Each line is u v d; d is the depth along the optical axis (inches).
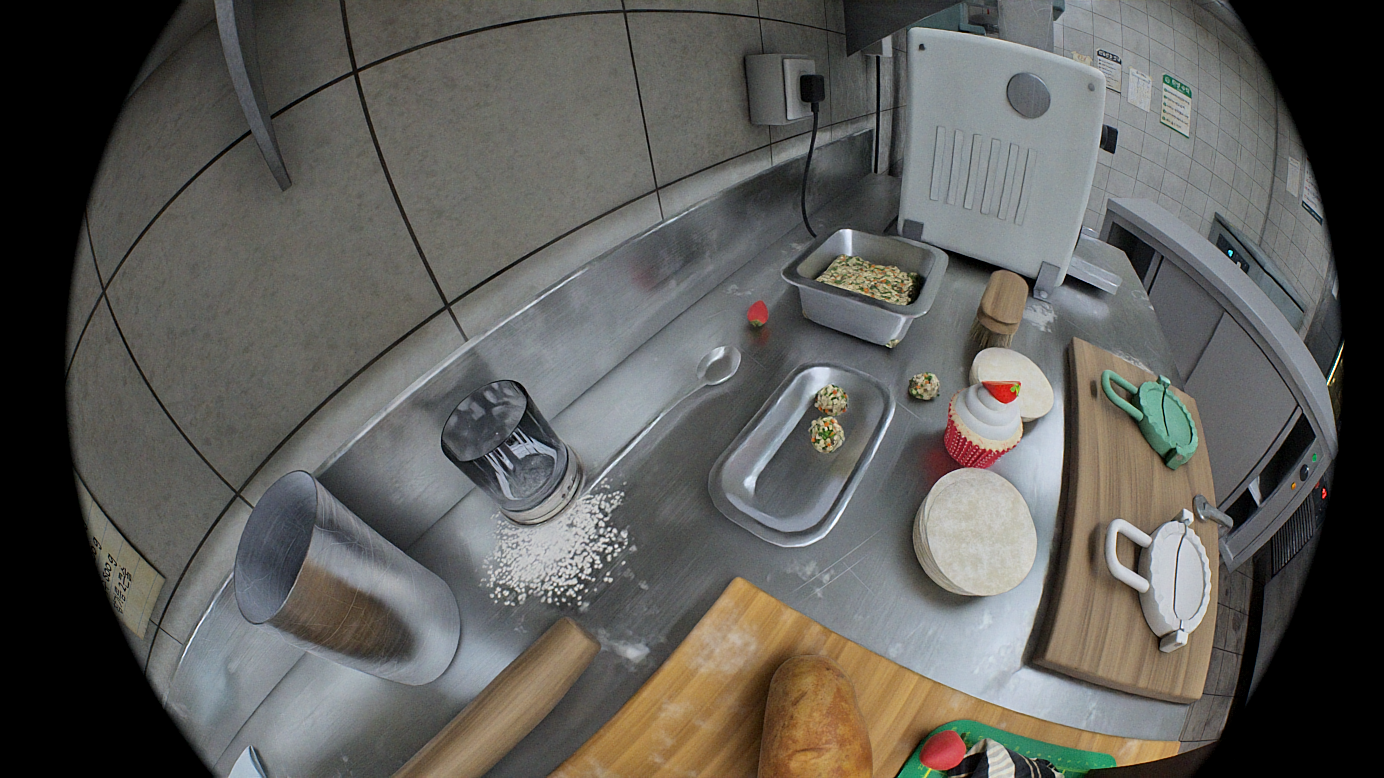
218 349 4.56
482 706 5.77
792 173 22.26
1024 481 9.68
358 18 4.38
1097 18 34.41
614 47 11.06
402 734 5.47
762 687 6.42
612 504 11.57
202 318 3.93
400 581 6.93
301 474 6.02
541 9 8.34
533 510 10.52
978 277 18.48
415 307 9.66
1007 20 10.75
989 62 11.60
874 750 4.85
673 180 16.26
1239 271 16.63
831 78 23.74
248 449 5.73
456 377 10.70
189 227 2.86
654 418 13.34
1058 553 7.61
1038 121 11.79
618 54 11.34
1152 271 28.64
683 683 6.67
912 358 14.57
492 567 10.09
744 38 15.62
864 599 8.41
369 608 5.50
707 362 15.55
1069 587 6.28
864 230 18.04
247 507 5.66
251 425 5.80
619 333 15.91
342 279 7.49
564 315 13.38
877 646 7.41
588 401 15.12
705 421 13.66
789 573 9.32
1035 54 9.67
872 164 36.60
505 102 9.27
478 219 10.34
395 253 8.59
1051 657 5.16
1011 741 3.80
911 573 8.63
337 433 8.40
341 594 4.87
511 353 12.12
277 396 6.49
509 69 8.78
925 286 13.83
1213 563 3.59
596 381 15.82
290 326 6.49
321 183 6.01
